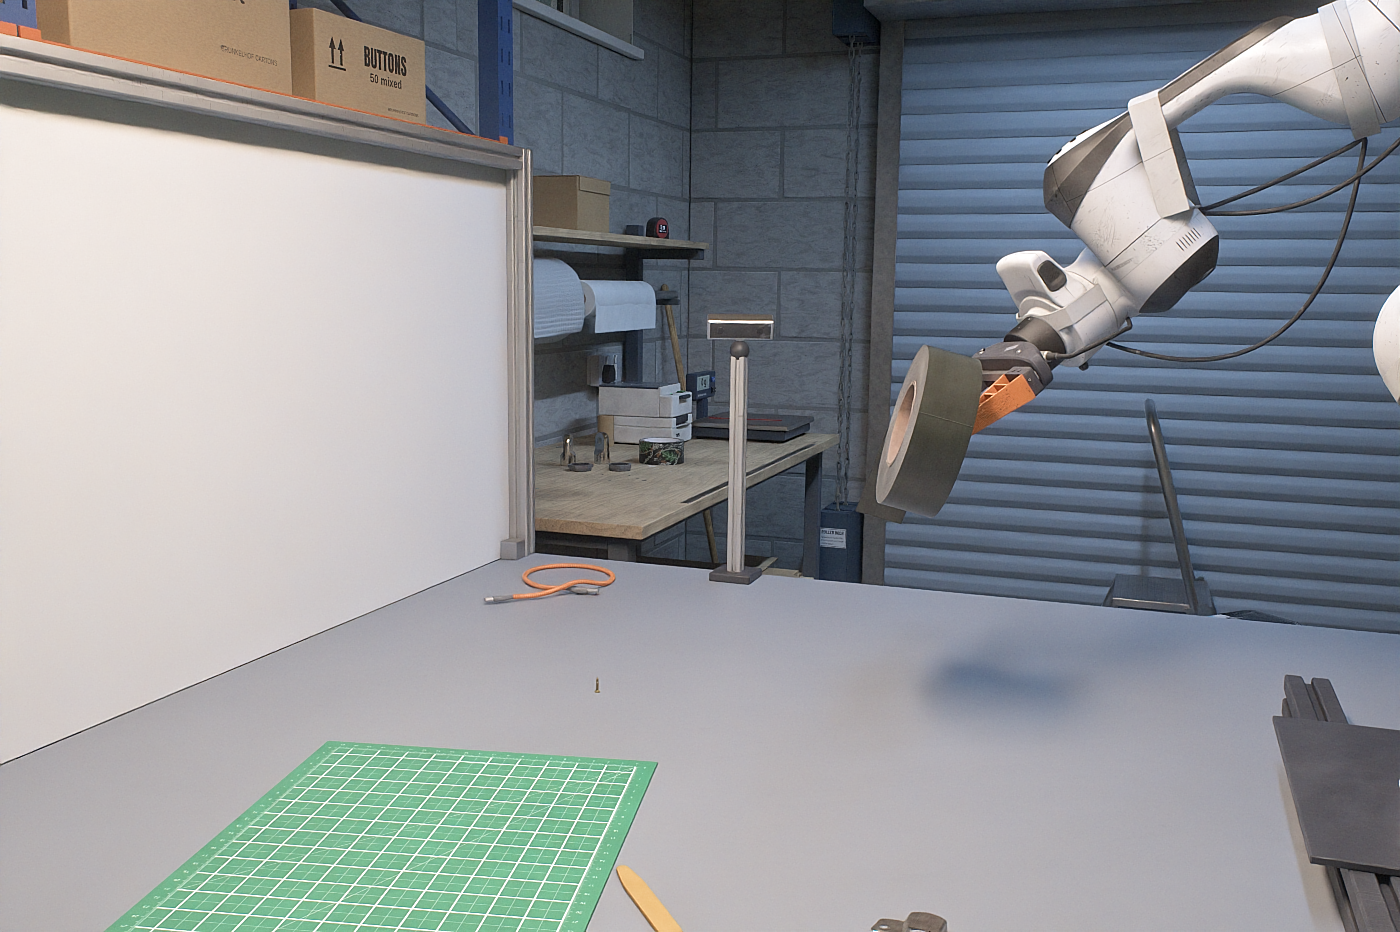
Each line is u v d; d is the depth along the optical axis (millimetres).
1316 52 1074
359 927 810
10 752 1086
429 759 1094
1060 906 854
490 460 1847
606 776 1062
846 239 4051
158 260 1210
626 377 3759
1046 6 3620
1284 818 1001
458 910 834
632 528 2245
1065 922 833
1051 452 3873
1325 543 3645
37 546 1098
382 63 1855
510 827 961
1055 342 1251
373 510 1575
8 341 1057
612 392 3340
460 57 2799
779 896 863
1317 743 1036
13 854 911
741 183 4142
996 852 935
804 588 1734
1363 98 1065
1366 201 3490
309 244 1423
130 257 1177
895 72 3858
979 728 1195
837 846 941
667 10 3923
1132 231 1178
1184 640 1502
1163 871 908
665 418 3301
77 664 1148
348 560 1532
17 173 1055
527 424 1885
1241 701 1283
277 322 1380
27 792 1021
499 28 2028
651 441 3057
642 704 1251
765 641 1476
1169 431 3748
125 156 1163
